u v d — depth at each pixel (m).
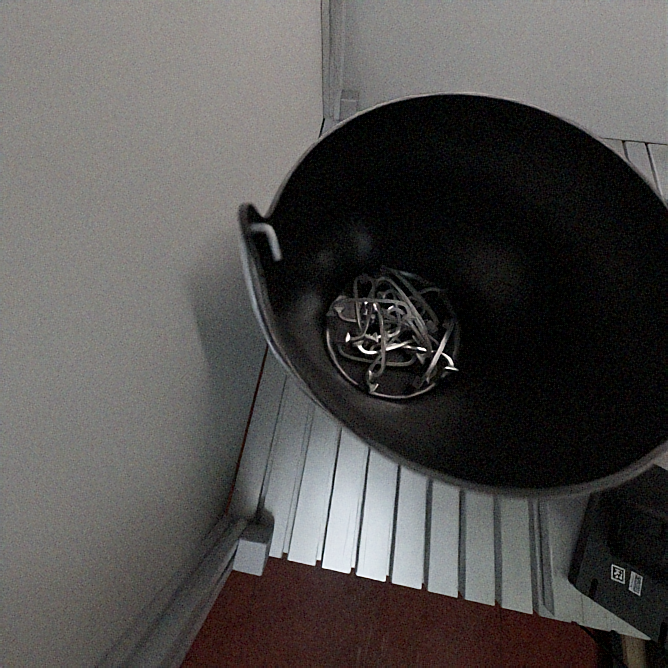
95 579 0.128
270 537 0.281
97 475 0.119
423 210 0.282
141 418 0.141
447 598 0.943
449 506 0.306
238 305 0.245
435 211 0.280
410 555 0.292
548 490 0.111
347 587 0.956
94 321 0.105
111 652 0.145
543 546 0.290
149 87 0.112
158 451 0.161
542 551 0.290
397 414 0.244
